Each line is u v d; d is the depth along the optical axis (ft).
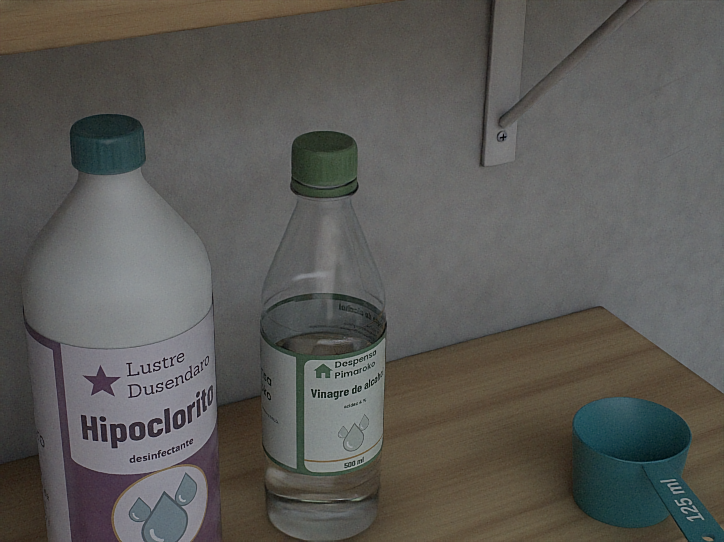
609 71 3.025
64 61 2.425
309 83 2.679
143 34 1.604
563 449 2.765
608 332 3.186
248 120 2.650
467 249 3.047
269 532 2.515
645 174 3.209
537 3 2.856
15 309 2.585
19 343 2.619
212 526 2.285
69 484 2.152
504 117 2.889
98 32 1.576
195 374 2.116
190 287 2.055
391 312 3.021
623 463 2.467
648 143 3.172
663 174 3.237
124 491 2.134
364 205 2.864
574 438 2.549
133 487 2.133
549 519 2.563
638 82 3.079
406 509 2.582
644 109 3.121
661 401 2.929
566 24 2.914
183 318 2.054
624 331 3.192
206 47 2.543
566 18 2.908
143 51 2.488
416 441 2.781
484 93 2.889
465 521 2.553
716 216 3.385
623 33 2.999
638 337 3.168
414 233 2.958
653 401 2.928
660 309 3.431
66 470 2.142
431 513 2.573
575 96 3.009
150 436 2.101
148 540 2.187
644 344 3.140
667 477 2.426
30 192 2.499
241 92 2.617
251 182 2.712
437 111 2.851
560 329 3.195
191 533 2.232
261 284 2.826
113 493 2.135
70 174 2.522
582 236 3.197
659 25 3.038
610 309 3.346
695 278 3.444
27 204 2.507
